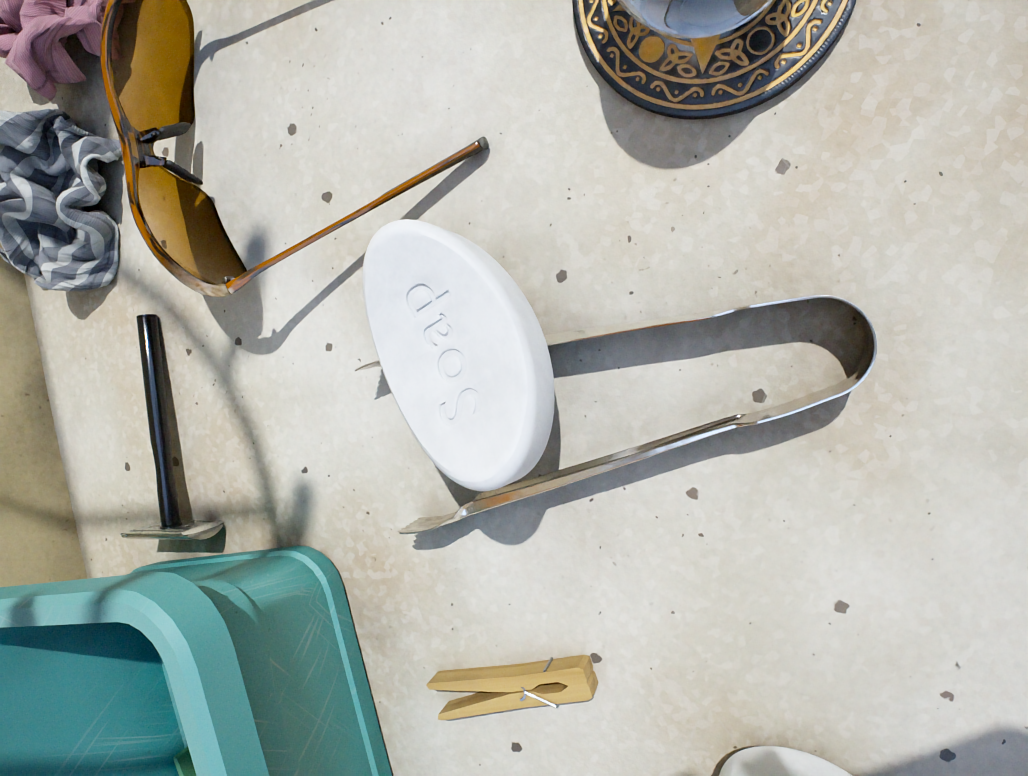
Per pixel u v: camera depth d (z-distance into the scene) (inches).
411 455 10.60
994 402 7.49
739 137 8.19
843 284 7.95
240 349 11.71
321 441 11.26
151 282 12.36
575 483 9.59
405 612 11.04
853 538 8.25
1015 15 6.95
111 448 13.38
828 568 8.41
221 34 11.04
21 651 11.28
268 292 11.31
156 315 12.27
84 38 11.31
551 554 9.88
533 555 9.99
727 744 9.20
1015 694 7.74
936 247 7.53
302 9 10.37
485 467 7.76
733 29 7.90
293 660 9.80
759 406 8.50
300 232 10.90
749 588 8.82
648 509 9.23
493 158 9.46
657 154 8.60
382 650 11.32
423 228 8.10
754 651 8.90
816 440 8.28
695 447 8.87
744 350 8.48
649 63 8.32
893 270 7.73
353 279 10.62
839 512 8.28
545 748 10.33
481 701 10.25
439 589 10.72
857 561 8.26
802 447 8.36
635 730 9.71
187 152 11.64
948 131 7.34
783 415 7.68
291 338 11.24
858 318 7.63
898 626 8.17
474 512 9.61
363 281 8.51
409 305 8.42
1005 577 7.65
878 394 7.95
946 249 7.49
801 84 7.85
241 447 11.98
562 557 9.82
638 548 9.35
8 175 12.08
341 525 11.32
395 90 9.92
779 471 8.50
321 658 10.45
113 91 9.99
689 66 8.16
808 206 7.99
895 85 7.48
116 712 12.45
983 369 7.49
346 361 10.86
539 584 10.02
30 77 11.17
